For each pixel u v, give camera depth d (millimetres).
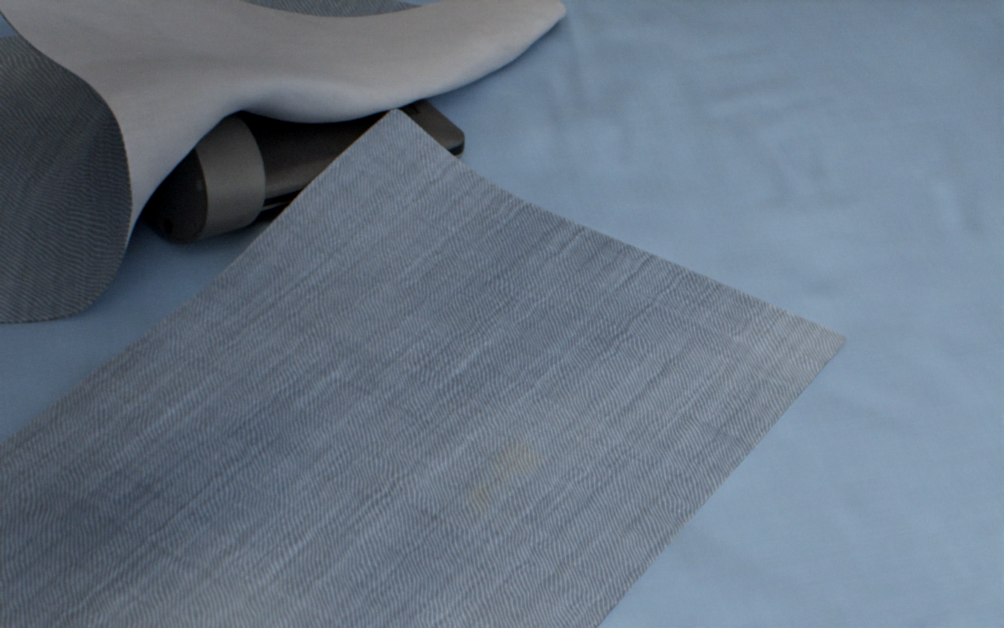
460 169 817
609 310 771
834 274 803
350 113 791
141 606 641
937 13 957
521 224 804
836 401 747
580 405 730
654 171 842
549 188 826
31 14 740
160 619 638
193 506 674
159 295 753
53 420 698
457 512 685
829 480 716
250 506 677
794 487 712
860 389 754
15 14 735
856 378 758
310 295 759
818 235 821
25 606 636
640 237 808
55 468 681
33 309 738
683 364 752
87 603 639
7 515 663
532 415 723
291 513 677
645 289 782
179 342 732
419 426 714
